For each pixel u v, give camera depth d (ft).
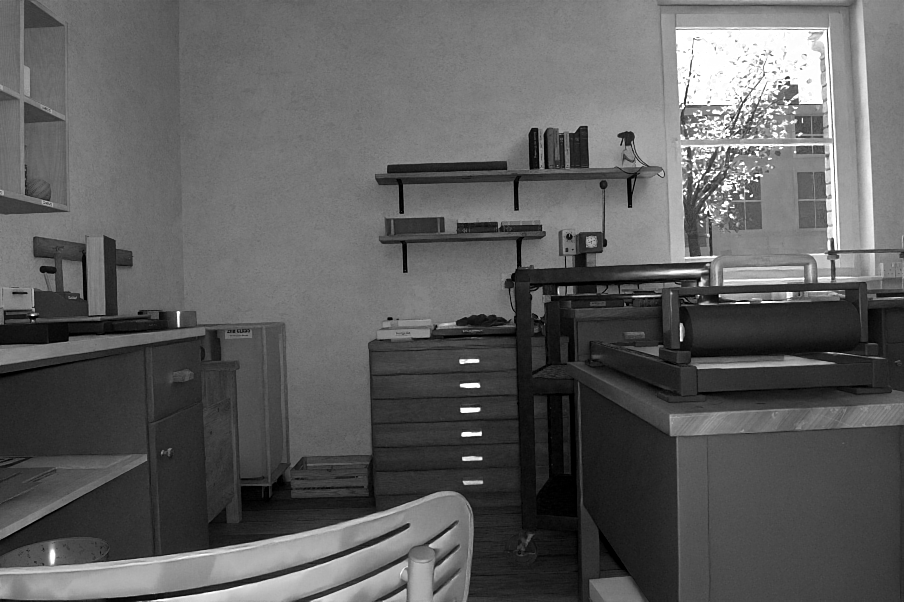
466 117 11.931
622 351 4.704
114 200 9.349
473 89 11.932
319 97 11.883
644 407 3.685
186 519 6.365
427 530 1.907
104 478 4.970
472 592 7.115
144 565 1.448
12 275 7.008
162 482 5.861
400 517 1.800
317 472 10.797
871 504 3.371
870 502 3.371
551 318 9.411
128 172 9.798
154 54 10.776
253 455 10.501
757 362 4.086
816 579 3.368
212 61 11.845
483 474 9.873
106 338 4.886
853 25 12.366
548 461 9.889
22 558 5.348
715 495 3.356
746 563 3.360
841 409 3.283
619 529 4.584
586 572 5.853
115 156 9.401
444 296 11.938
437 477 9.861
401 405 9.847
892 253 12.083
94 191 8.795
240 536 9.046
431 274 11.932
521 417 7.649
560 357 9.377
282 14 11.864
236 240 11.867
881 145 12.071
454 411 9.861
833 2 12.322
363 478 10.811
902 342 10.040
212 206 11.857
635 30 11.980
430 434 9.856
